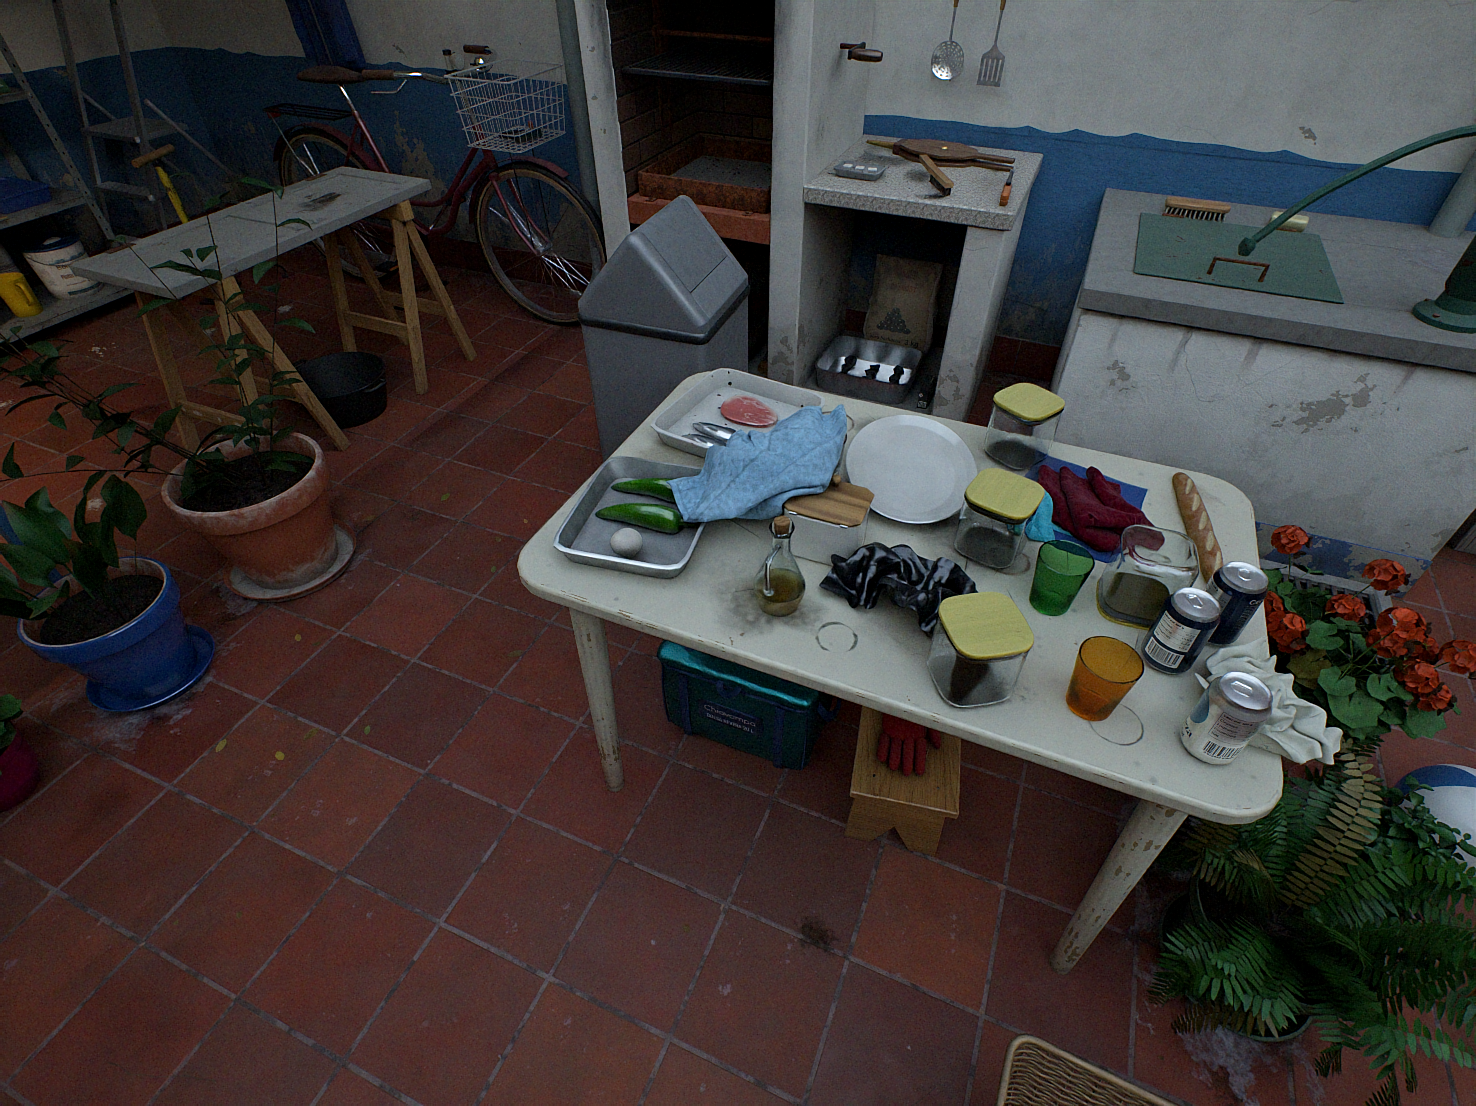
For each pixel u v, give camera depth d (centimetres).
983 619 93.3
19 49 313.7
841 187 223.0
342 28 308.8
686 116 273.4
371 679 188.7
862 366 293.2
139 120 317.2
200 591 211.3
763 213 240.5
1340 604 145.1
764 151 275.2
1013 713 97.2
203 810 162.6
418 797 164.9
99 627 171.1
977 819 161.3
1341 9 202.0
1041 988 137.1
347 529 227.4
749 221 239.7
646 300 189.6
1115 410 208.8
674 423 146.2
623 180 248.0
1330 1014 115.9
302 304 348.2
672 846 156.8
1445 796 144.9
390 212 256.1
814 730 160.2
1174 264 199.2
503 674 190.0
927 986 137.4
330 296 354.6
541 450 262.2
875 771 142.8
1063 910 147.5
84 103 338.3
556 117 308.6
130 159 360.1
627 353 202.3
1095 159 245.0
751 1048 130.1
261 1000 135.5
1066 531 123.1
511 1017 133.6
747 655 104.5
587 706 182.8
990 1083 126.5
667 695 168.4
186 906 147.6
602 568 117.0
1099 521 119.0
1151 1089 126.0
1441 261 202.8
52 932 144.0
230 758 172.0
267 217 233.7
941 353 301.9
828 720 160.3
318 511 203.6
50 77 325.1
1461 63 199.6
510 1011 134.3
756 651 104.7
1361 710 132.7
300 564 206.7
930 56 244.9
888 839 158.0
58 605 176.5
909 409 270.9
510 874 152.4
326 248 273.2
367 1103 124.3
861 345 293.5
